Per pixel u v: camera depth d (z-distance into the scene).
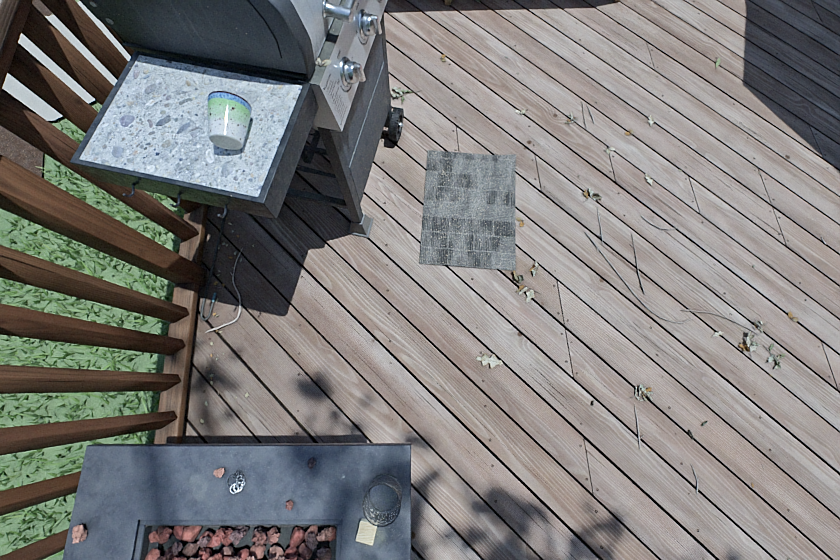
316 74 0.897
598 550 1.409
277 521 0.844
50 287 0.996
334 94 0.968
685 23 2.206
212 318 1.636
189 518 0.836
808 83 2.095
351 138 1.280
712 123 1.997
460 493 1.456
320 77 0.896
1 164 0.838
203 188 0.800
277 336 1.619
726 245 1.788
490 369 1.597
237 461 0.873
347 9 0.856
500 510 1.442
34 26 0.961
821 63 2.142
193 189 0.805
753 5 2.266
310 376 1.574
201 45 0.851
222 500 0.848
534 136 1.948
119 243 1.185
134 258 1.283
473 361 1.606
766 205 1.857
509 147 1.924
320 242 1.750
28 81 0.956
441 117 1.969
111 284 1.162
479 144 1.941
